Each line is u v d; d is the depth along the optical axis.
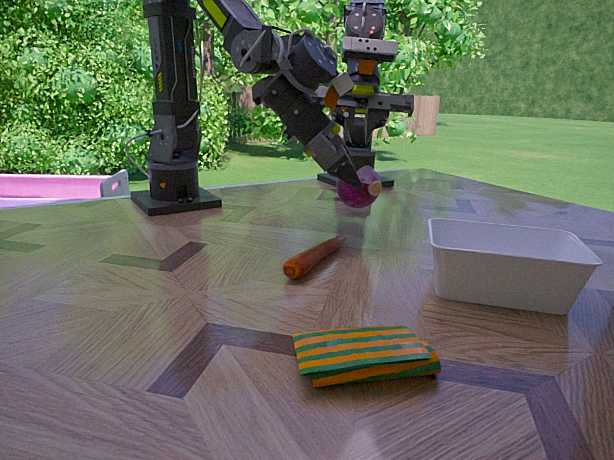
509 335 0.437
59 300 0.476
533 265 0.461
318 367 0.346
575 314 0.483
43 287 0.504
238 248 0.641
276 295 0.503
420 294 0.517
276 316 0.458
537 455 0.294
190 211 0.813
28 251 0.605
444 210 0.876
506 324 0.457
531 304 0.482
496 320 0.465
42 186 1.668
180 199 0.805
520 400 0.346
